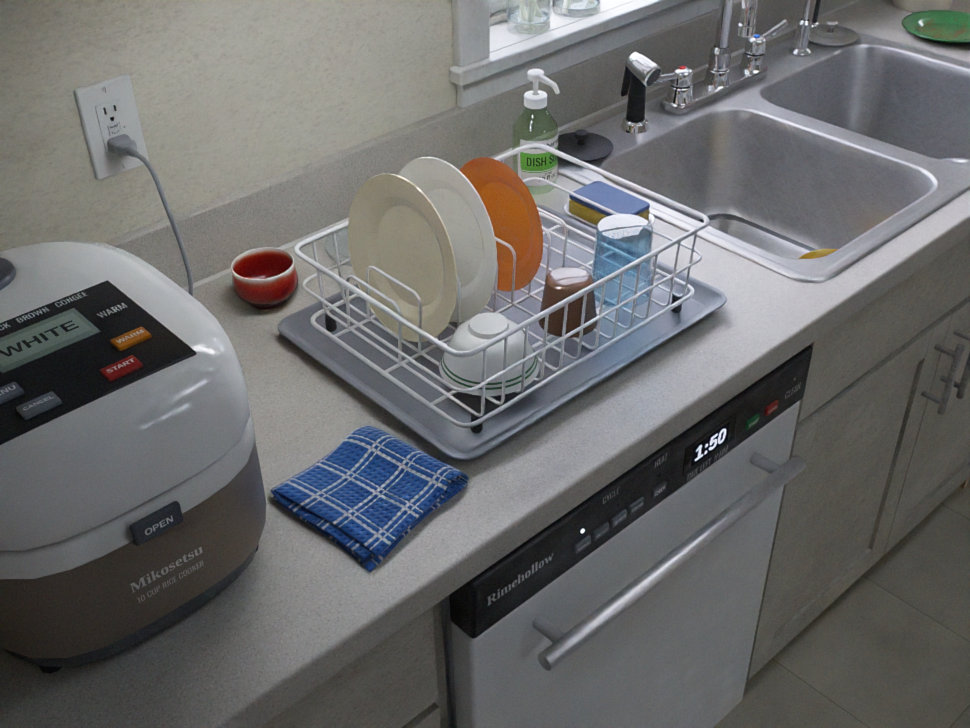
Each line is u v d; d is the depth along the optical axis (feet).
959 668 6.735
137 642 3.181
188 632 3.263
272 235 4.983
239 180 4.811
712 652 5.432
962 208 5.209
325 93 4.922
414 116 5.344
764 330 4.444
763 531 5.193
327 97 4.940
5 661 3.195
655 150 5.906
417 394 4.005
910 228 5.071
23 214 4.209
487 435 3.940
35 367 2.966
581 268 4.707
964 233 5.195
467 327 4.046
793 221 6.204
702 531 4.347
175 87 4.409
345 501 3.637
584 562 4.100
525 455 3.863
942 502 7.886
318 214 5.114
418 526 3.594
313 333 4.480
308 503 3.629
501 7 5.837
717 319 4.514
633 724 5.134
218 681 3.119
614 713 4.922
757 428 4.610
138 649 3.217
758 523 5.107
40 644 3.001
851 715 6.481
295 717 3.371
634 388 4.157
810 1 6.598
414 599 3.385
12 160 4.090
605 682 4.708
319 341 4.434
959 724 6.421
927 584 7.274
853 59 6.891
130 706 3.059
